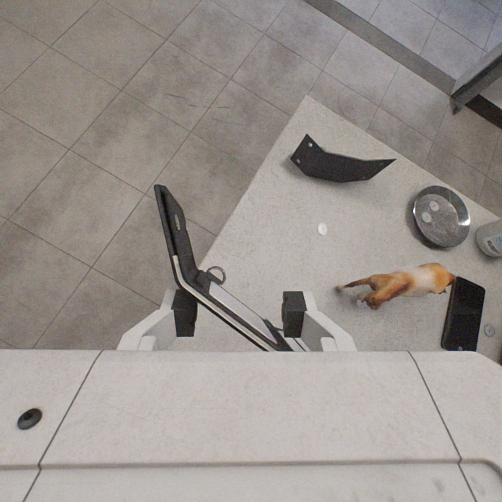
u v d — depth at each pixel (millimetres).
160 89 1642
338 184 652
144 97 1612
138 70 1642
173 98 1645
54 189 1416
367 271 619
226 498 80
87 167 1469
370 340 587
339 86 1891
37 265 1329
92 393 100
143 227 1457
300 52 1891
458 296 638
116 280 1380
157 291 1405
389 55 2038
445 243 663
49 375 104
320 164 593
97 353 113
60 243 1368
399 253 643
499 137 2069
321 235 617
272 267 581
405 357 117
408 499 81
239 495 80
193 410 96
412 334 607
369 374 110
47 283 1321
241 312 178
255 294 563
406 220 666
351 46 1989
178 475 84
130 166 1512
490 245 659
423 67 2077
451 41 2194
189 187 1548
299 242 604
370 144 693
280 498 80
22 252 1329
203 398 100
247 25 1858
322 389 104
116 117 1556
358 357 116
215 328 535
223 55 1772
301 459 86
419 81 2039
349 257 618
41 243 1352
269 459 86
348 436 92
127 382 103
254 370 109
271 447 88
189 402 99
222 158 1621
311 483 83
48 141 1460
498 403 102
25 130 1451
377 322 598
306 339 153
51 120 1486
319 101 1834
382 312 605
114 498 79
